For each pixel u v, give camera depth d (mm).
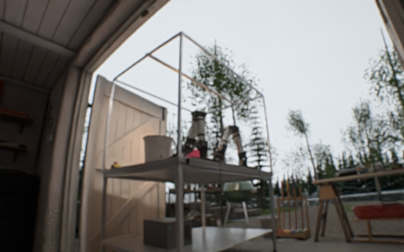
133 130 2409
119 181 2137
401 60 1229
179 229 1167
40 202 1766
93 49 1786
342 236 2389
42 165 1989
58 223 1582
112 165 1898
